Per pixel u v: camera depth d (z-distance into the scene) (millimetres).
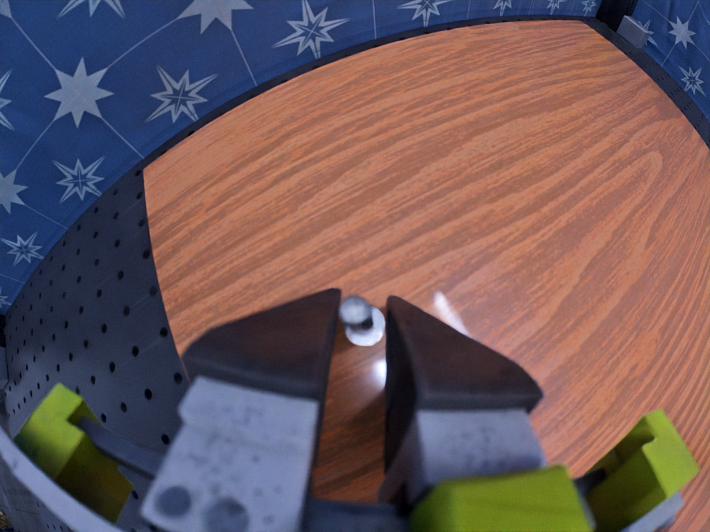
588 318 102
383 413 102
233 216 136
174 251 134
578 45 167
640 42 163
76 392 116
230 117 161
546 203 121
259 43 141
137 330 124
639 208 113
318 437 54
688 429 67
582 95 143
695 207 107
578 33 176
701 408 68
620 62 160
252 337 54
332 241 125
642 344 92
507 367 52
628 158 124
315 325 65
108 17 69
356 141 142
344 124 146
